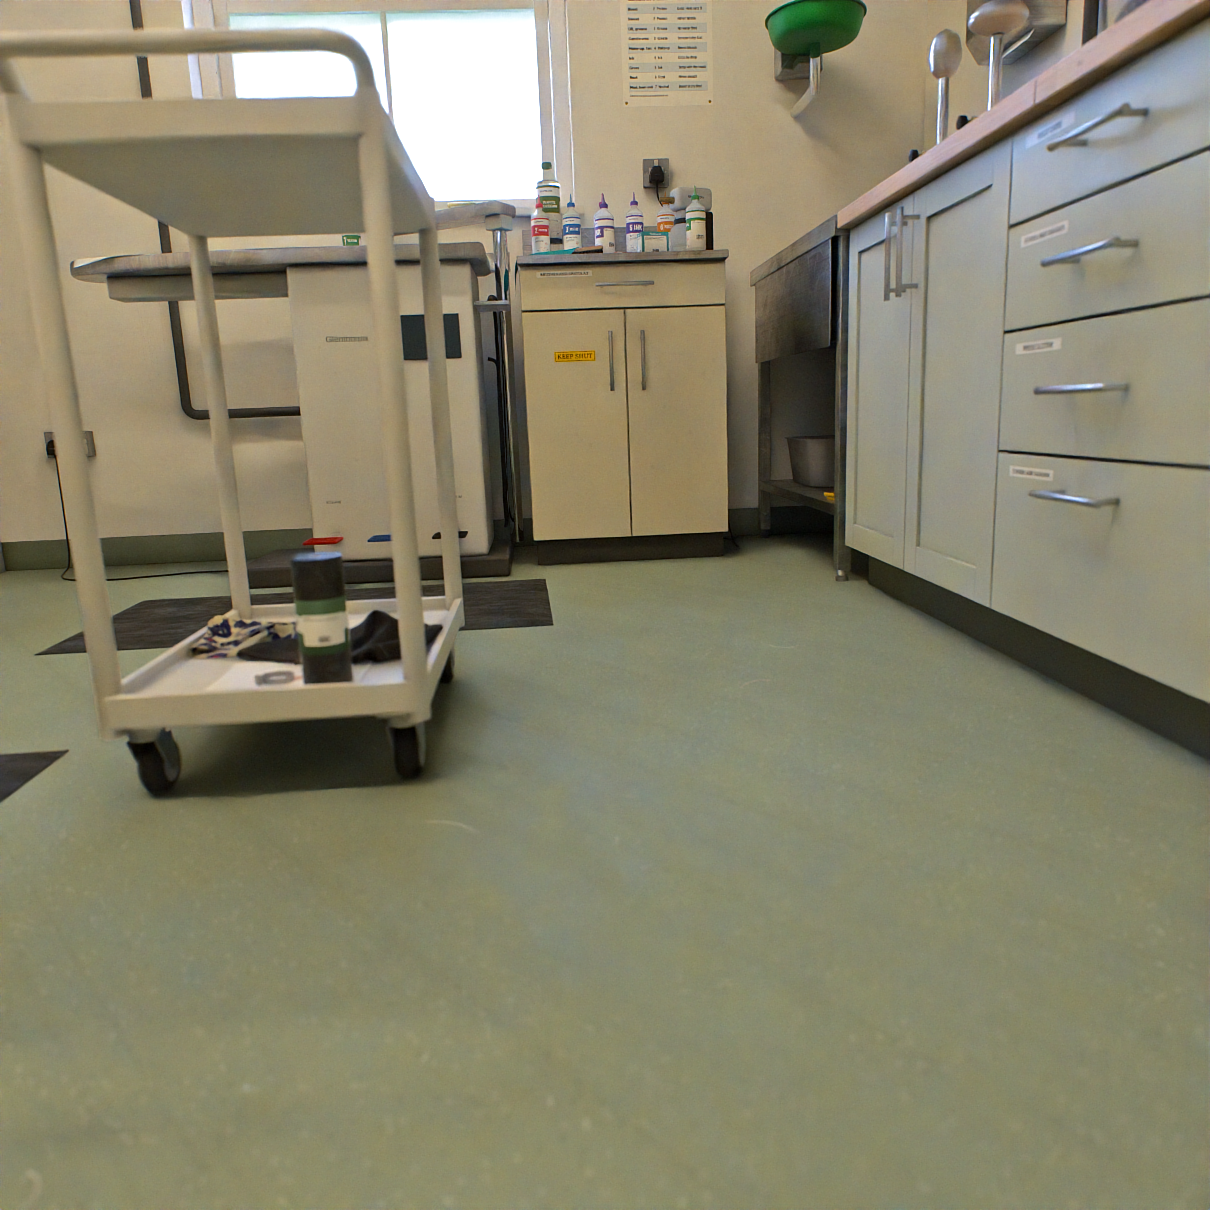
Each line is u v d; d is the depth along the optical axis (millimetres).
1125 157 1168
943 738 1273
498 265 2789
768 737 1303
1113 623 1242
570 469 2766
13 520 3156
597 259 2628
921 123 3086
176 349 3037
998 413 1526
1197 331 1056
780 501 3312
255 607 1617
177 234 3009
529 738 1337
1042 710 1370
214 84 3018
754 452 3271
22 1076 676
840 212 2166
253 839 1047
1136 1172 555
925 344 1818
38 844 1056
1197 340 1057
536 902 888
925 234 1776
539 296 2661
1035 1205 535
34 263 1001
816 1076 644
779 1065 656
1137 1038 669
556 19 3044
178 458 3150
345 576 2647
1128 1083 626
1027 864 923
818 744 1269
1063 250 1315
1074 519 1321
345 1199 558
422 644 1119
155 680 1247
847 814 1051
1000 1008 708
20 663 1892
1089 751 1206
